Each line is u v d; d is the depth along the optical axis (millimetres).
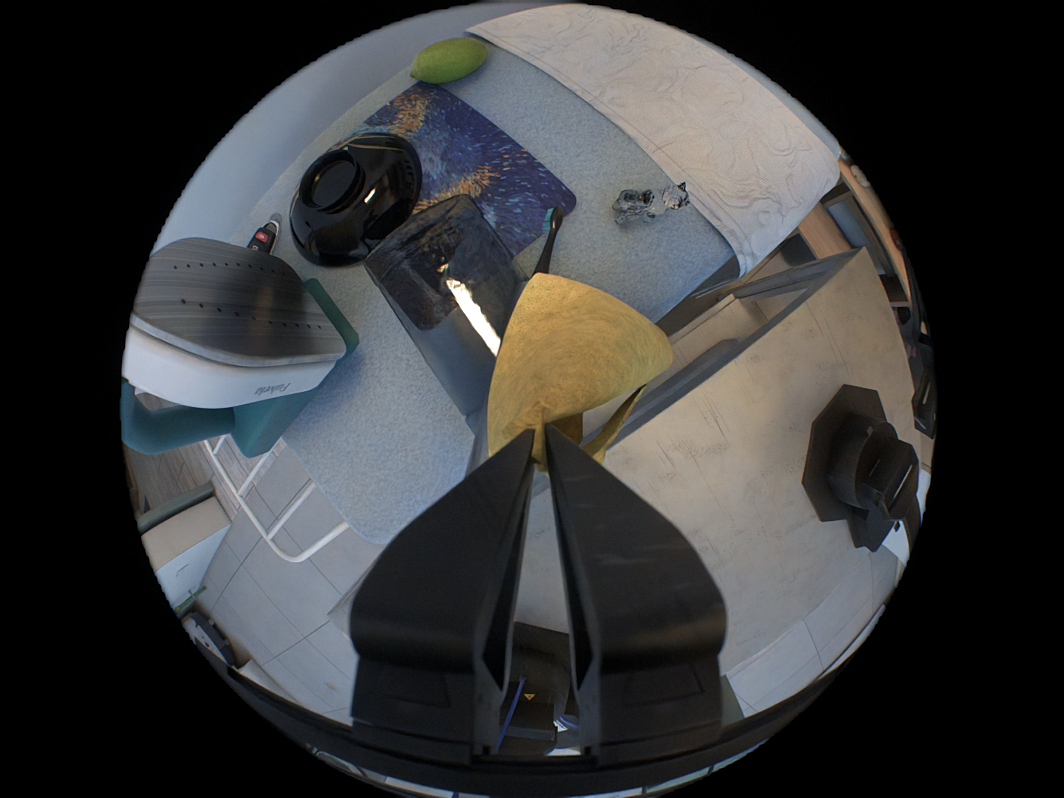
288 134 297
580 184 276
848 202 781
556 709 443
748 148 254
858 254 405
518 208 278
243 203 336
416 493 316
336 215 257
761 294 822
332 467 320
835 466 421
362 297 299
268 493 1307
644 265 281
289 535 1324
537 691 439
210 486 1307
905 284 533
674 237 276
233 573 1400
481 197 279
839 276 416
